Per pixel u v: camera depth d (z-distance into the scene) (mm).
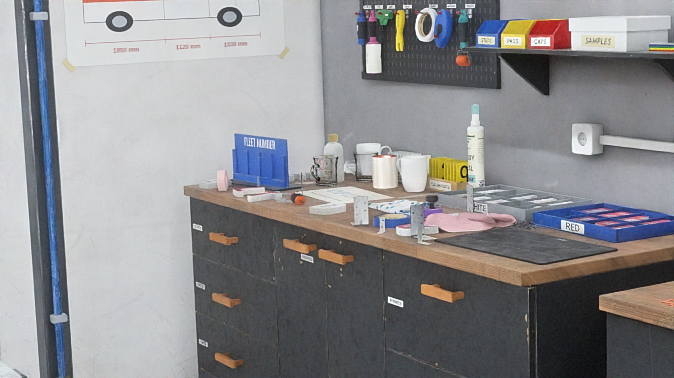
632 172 3615
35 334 4514
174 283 4764
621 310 2738
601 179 3725
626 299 2747
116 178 4603
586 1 3700
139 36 4586
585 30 3421
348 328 3656
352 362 3657
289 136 4942
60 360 2429
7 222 4419
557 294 2999
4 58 4351
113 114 4570
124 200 4628
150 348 4744
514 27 3746
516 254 3119
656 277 3156
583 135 3713
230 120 4807
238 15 4774
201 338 4516
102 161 4569
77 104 4499
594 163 3743
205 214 4382
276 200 4083
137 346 4717
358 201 3572
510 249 3180
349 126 4861
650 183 3560
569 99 3805
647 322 2676
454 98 4284
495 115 4109
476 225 3508
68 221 4529
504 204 3730
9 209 4417
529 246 3209
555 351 3015
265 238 4028
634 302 2719
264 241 4036
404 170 4151
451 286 3210
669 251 3168
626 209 3550
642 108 3556
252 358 4193
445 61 4277
